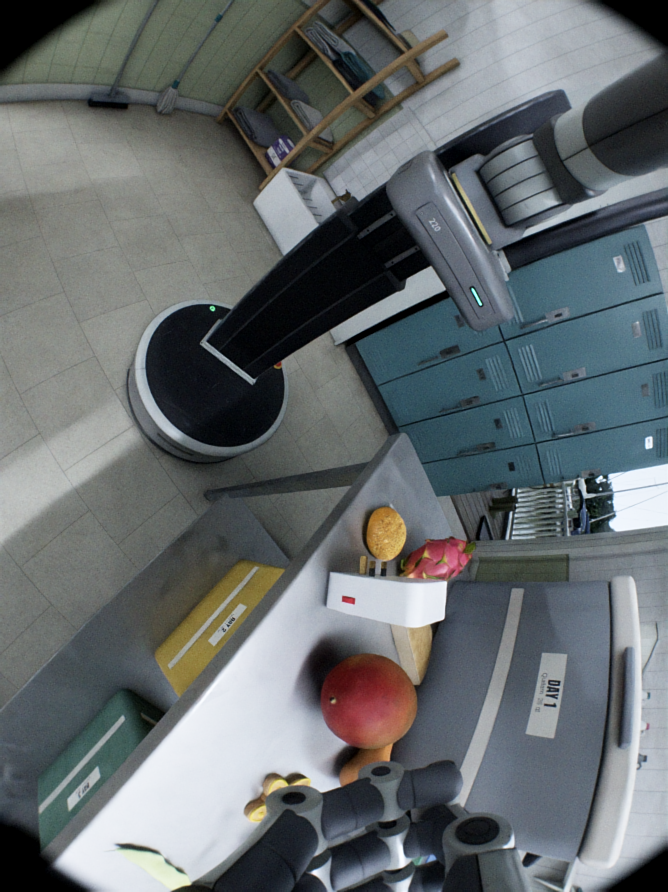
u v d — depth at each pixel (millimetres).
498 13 505
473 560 2975
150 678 608
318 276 627
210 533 869
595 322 1058
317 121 1247
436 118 1110
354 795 73
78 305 782
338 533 357
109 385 865
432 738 314
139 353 748
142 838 96
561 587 421
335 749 274
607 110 103
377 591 274
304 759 240
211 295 1236
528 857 135
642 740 797
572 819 130
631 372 1062
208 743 180
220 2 464
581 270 975
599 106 107
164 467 985
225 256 1319
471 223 320
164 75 791
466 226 307
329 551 341
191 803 142
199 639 622
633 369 1050
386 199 450
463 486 1987
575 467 1475
